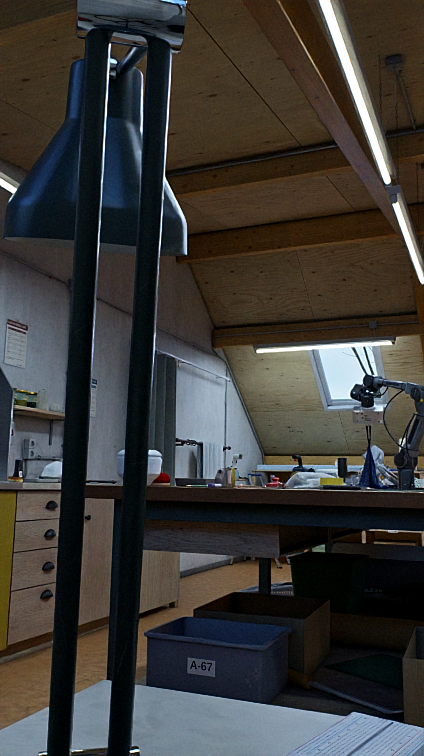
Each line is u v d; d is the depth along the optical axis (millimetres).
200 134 4032
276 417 8402
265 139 4160
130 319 5800
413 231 3932
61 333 4853
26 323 4489
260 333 7262
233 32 2882
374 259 6392
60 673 216
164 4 208
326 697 2026
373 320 6820
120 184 454
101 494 2033
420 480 4103
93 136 210
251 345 7348
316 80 2523
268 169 4410
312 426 8354
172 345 6548
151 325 217
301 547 2198
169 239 475
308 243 6178
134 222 452
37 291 4614
